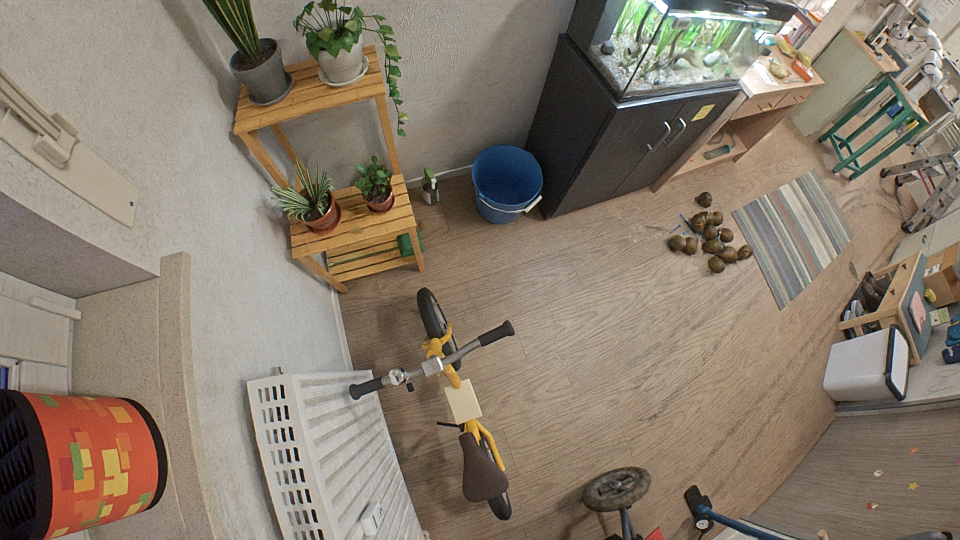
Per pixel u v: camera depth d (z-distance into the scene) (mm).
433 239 1355
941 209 1311
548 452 968
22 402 101
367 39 775
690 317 1234
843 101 1548
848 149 1811
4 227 140
